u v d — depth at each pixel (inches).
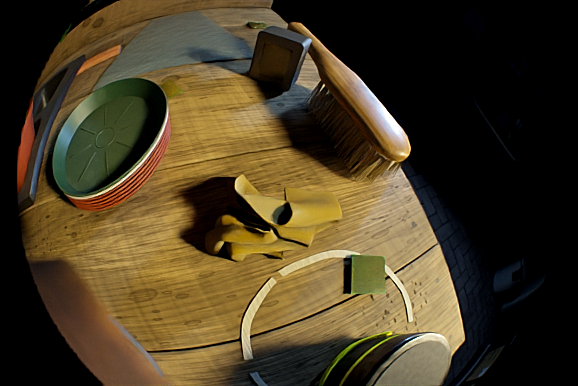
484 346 31.73
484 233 57.96
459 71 124.56
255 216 7.68
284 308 7.20
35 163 4.27
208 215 8.19
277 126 11.13
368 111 9.55
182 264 7.05
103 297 5.27
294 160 10.36
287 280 7.74
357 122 9.49
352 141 10.20
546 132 57.92
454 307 8.44
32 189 3.87
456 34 70.95
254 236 6.92
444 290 8.86
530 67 45.85
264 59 11.27
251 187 8.46
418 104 83.42
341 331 7.12
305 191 9.66
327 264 8.38
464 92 135.57
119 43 12.25
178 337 5.66
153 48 12.55
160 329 5.59
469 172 71.76
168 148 9.07
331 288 7.94
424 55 94.20
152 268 6.62
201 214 8.13
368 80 79.61
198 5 17.55
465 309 41.53
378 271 8.48
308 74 14.27
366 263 8.55
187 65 12.23
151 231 7.25
